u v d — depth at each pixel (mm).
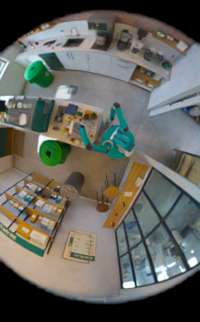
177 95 978
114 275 742
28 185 1903
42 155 1635
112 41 906
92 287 460
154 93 1783
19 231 797
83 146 1457
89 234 1556
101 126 2234
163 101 1367
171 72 1064
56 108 1281
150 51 824
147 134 2294
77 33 724
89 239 1434
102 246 1350
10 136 2107
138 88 1965
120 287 485
